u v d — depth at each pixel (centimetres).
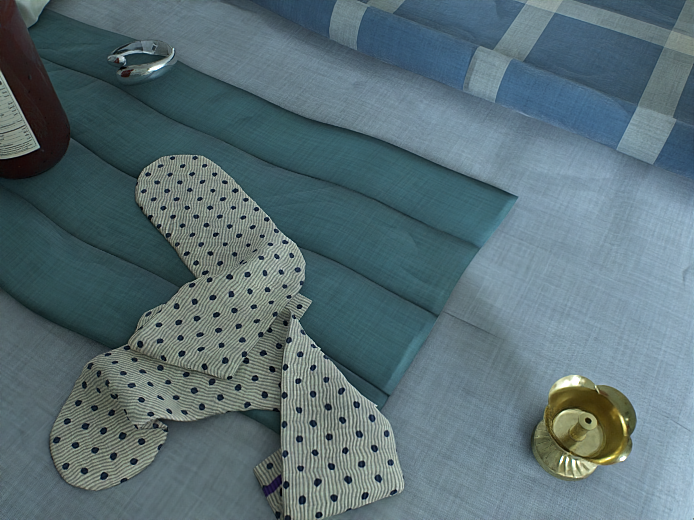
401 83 67.8
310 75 68.9
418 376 48.7
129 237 55.2
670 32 71.5
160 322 48.5
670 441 45.8
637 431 46.0
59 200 57.5
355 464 42.9
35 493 43.0
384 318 50.7
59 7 74.9
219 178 58.9
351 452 43.5
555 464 43.8
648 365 49.0
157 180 58.6
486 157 62.4
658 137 57.7
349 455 43.3
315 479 42.2
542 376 48.3
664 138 57.5
